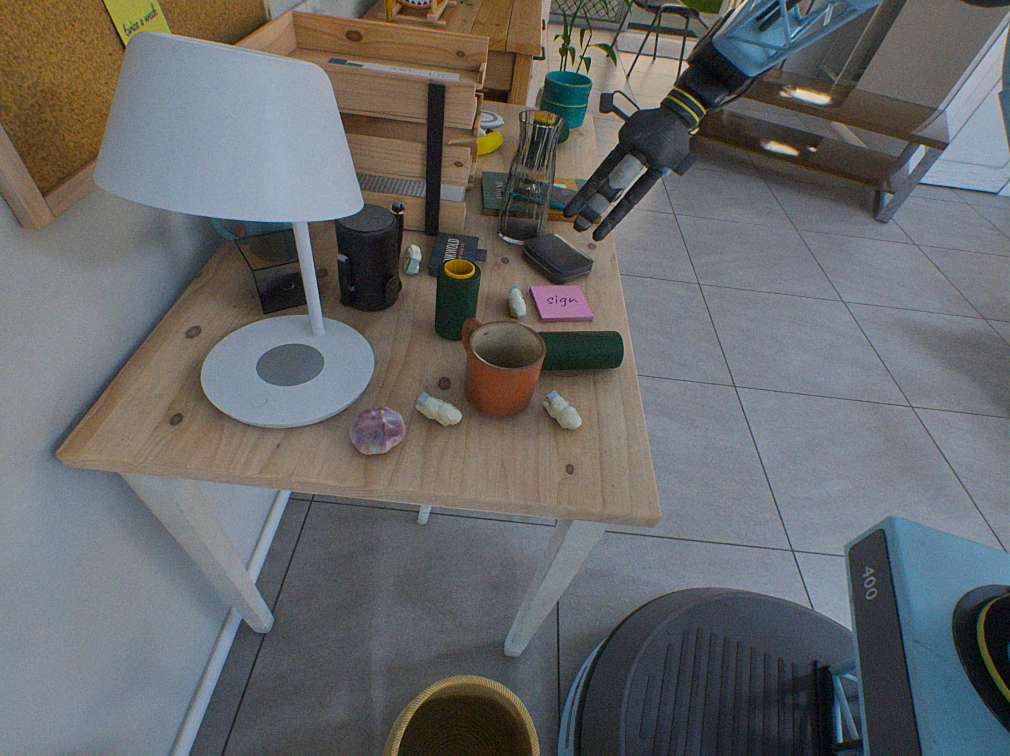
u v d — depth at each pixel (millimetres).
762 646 889
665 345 1874
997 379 1941
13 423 496
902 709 412
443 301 657
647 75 4179
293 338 656
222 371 605
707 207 2670
